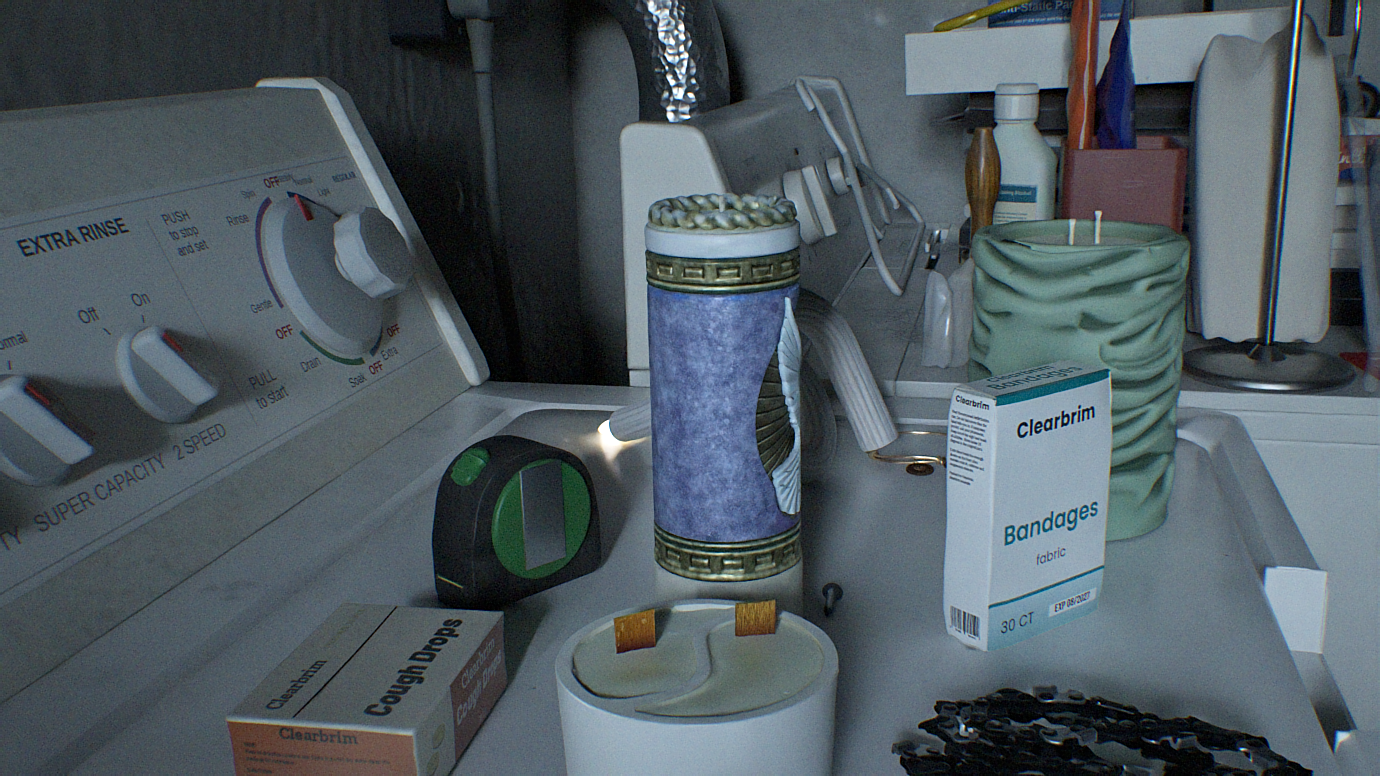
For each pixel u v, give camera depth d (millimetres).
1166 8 1560
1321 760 462
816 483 742
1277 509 693
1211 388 896
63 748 490
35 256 629
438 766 450
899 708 500
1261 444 888
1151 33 1080
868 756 468
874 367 969
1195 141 957
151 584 615
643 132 929
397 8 1229
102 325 650
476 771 465
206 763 474
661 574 555
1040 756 414
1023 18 1200
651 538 669
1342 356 963
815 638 437
